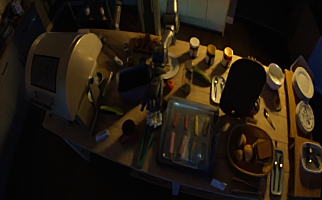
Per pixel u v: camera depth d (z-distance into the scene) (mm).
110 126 1112
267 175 903
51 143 1953
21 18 1660
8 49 1524
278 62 2150
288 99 1017
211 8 2086
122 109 1140
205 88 1161
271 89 1119
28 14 1742
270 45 2277
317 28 1324
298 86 955
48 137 1987
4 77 1534
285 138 971
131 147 1052
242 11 2580
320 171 706
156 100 953
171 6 1175
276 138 981
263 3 2686
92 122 1133
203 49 1287
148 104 980
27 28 1792
